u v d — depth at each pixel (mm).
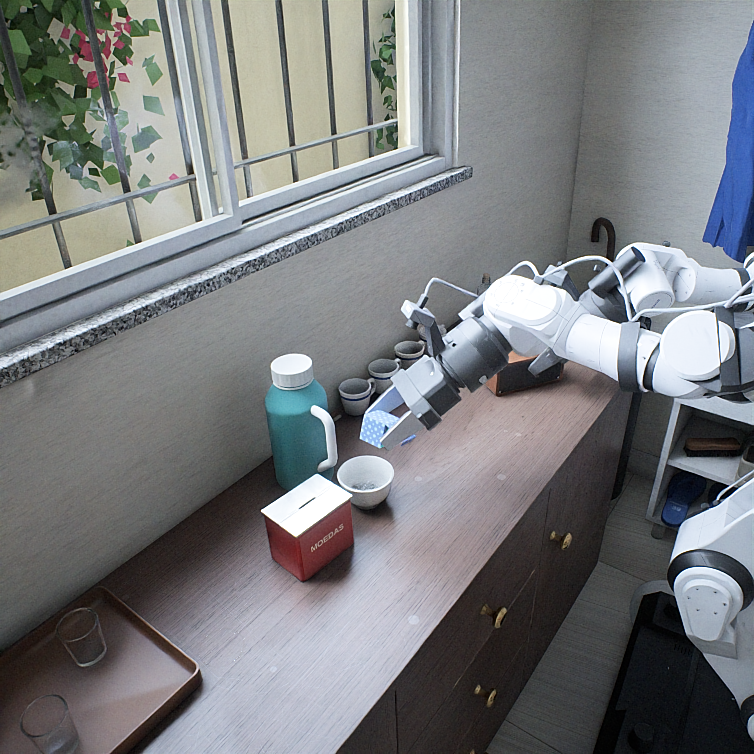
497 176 1487
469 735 1126
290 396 918
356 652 752
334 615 799
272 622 793
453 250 1418
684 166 1692
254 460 1074
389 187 1181
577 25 1608
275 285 995
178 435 921
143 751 654
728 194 1528
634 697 1309
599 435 1254
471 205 1426
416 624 783
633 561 1872
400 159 1238
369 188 1134
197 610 812
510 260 1680
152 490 910
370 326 1240
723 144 1611
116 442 836
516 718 1477
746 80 1398
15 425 715
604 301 1082
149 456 888
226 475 1029
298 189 1038
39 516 772
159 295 809
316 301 1086
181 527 943
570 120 1741
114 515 867
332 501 850
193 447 952
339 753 655
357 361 1238
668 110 1654
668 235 1798
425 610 800
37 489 760
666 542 1930
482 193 1451
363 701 698
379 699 700
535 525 1059
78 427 783
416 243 1287
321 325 1116
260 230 952
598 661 1595
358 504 938
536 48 1463
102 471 830
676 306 1873
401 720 813
